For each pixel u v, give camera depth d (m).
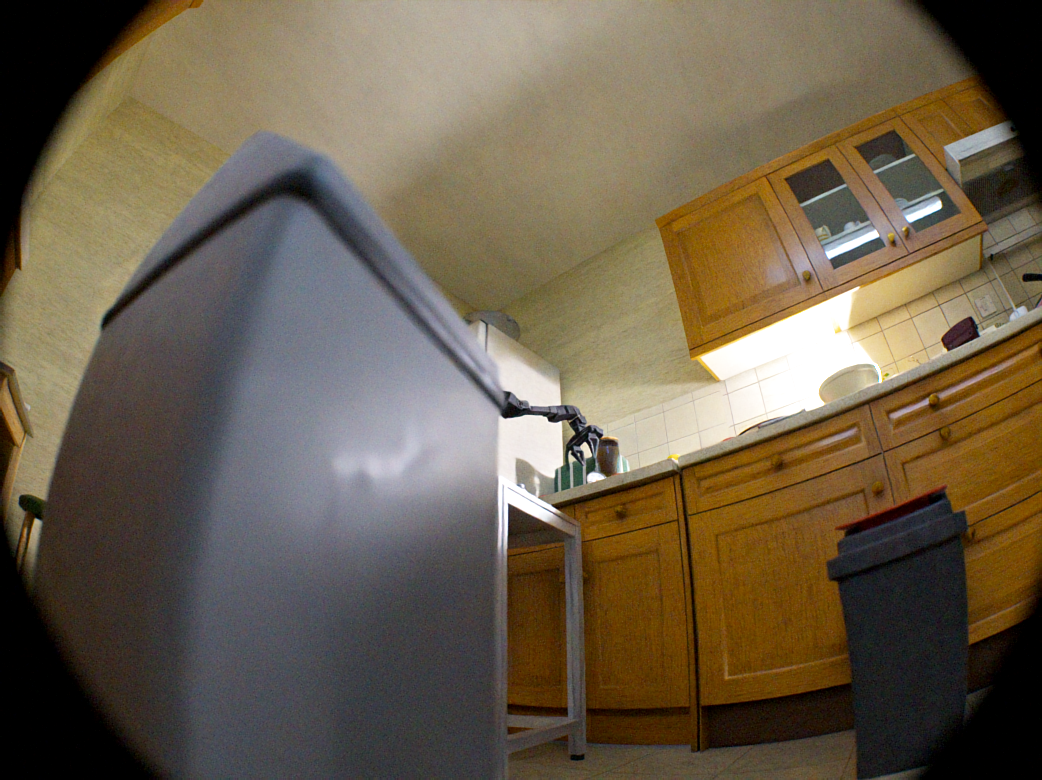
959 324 0.996
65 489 0.254
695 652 1.196
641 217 2.754
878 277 1.428
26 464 0.996
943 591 0.518
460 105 2.108
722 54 1.795
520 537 1.540
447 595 0.364
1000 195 1.176
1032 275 0.823
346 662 0.241
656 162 2.406
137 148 1.655
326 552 0.255
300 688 0.202
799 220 1.743
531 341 3.107
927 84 1.601
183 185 1.882
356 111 2.076
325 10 1.550
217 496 0.192
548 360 2.934
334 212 0.309
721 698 1.060
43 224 1.181
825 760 0.658
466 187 2.564
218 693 0.154
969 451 0.856
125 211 1.581
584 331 2.826
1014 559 0.658
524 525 1.465
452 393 0.446
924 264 1.383
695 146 2.294
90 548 0.193
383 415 0.339
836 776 0.541
